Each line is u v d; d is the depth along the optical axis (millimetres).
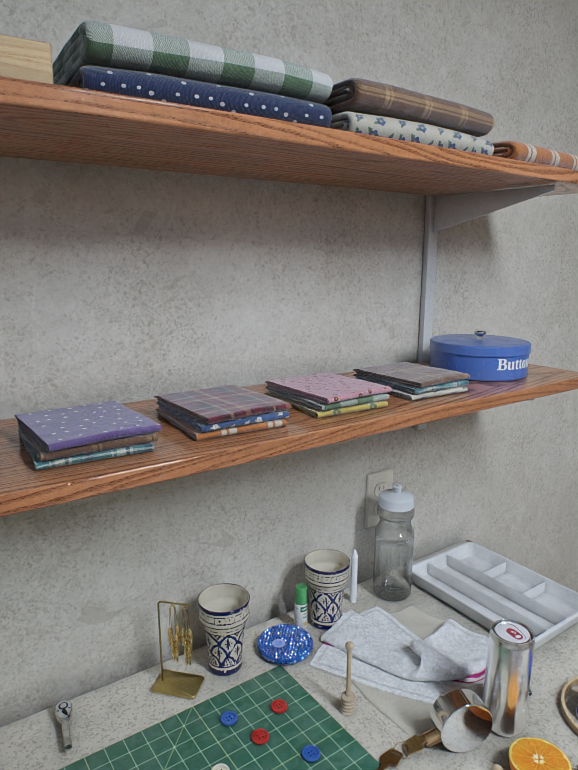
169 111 498
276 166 722
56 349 741
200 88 537
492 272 1210
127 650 881
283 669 882
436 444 1209
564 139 1269
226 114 528
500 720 749
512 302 1268
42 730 766
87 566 819
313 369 986
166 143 579
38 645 799
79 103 456
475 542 1358
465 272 1162
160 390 833
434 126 721
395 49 960
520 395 878
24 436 612
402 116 692
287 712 797
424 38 991
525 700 745
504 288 1243
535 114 1197
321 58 883
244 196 852
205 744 743
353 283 1001
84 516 803
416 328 1111
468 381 863
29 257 703
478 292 1196
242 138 554
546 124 1223
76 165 714
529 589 1056
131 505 841
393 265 1047
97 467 544
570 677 868
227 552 954
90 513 807
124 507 835
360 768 708
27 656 793
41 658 805
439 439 1212
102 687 846
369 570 1163
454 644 933
